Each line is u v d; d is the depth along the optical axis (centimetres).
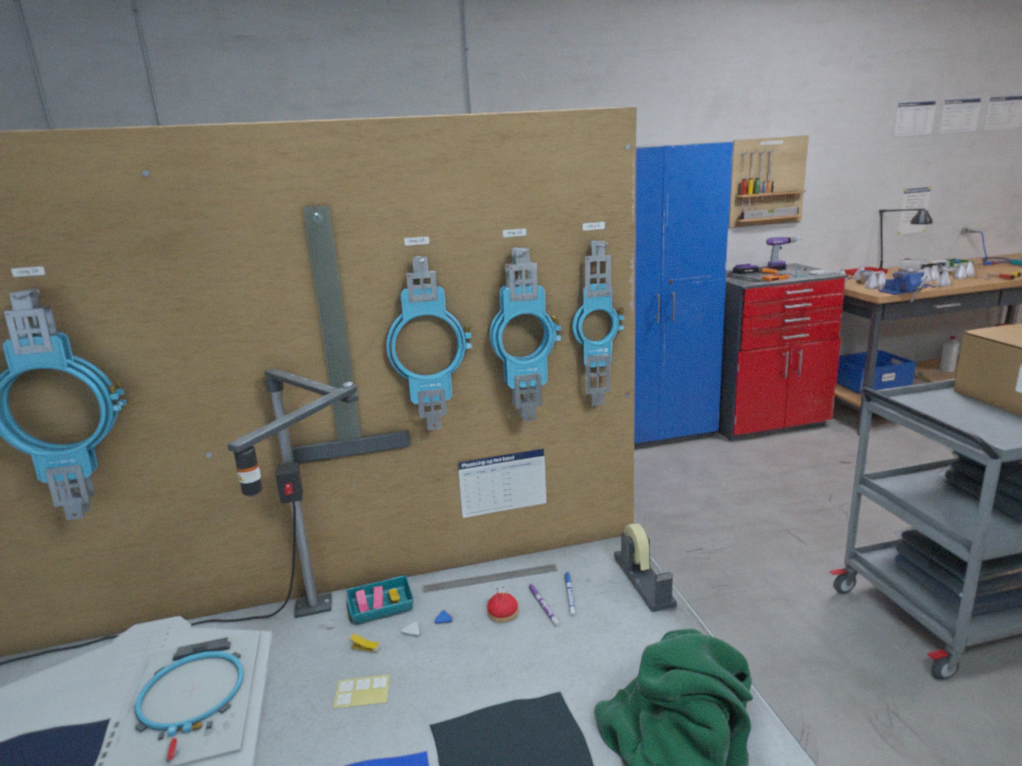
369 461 151.8
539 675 130.8
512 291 141.3
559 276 149.5
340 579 159.1
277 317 137.5
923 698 228.7
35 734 111.8
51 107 326.5
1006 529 232.6
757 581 291.5
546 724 119.4
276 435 144.8
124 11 322.1
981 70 442.2
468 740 117.2
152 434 138.5
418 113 366.7
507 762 112.5
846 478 373.1
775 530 327.9
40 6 314.2
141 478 140.7
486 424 156.1
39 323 121.9
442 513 160.4
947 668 232.6
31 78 321.4
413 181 135.9
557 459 163.6
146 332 132.3
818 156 432.5
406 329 144.7
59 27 318.1
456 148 136.0
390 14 349.2
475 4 357.4
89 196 123.1
